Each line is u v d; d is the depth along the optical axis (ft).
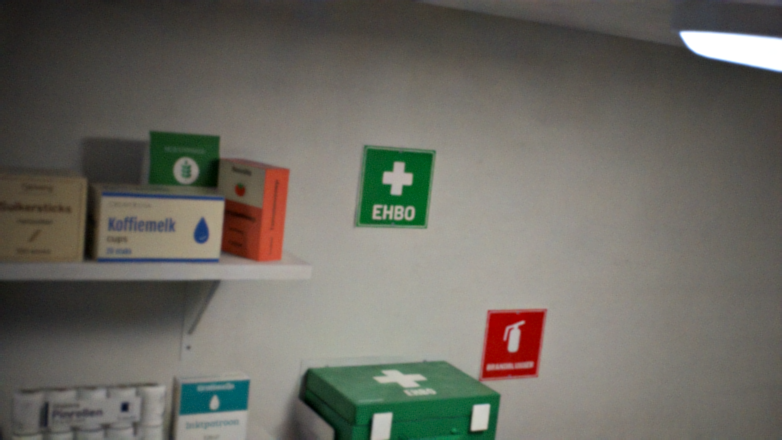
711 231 7.552
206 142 5.058
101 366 5.307
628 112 6.890
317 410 5.799
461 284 6.432
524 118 6.438
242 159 5.076
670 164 7.194
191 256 4.677
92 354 5.269
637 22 5.162
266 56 5.451
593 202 6.883
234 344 5.683
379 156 5.926
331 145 5.759
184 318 5.483
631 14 4.677
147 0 5.065
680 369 7.669
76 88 4.969
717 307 7.753
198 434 4.972
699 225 7.472
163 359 5.479
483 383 6.685
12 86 4.814
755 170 7.676
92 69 4.991
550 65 6.465
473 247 6.425
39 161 4.944
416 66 5.950
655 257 7.297
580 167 6.762
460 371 6.250
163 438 5.181
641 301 7.309
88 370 5.274
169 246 4.610
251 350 5.746
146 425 4.807
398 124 5.963
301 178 5.701
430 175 6.137
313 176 5.738
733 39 3.572
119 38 5.030
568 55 6.525
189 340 5.523
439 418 6.107
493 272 6.549
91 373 5.286
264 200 4.846
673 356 7.600
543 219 6.681
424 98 6.022
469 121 6.222
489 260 6.512
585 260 6.947
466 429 5.822
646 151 7.048
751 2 3.433
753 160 7.643
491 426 5.917
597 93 6.714
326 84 5.669
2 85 4.790
